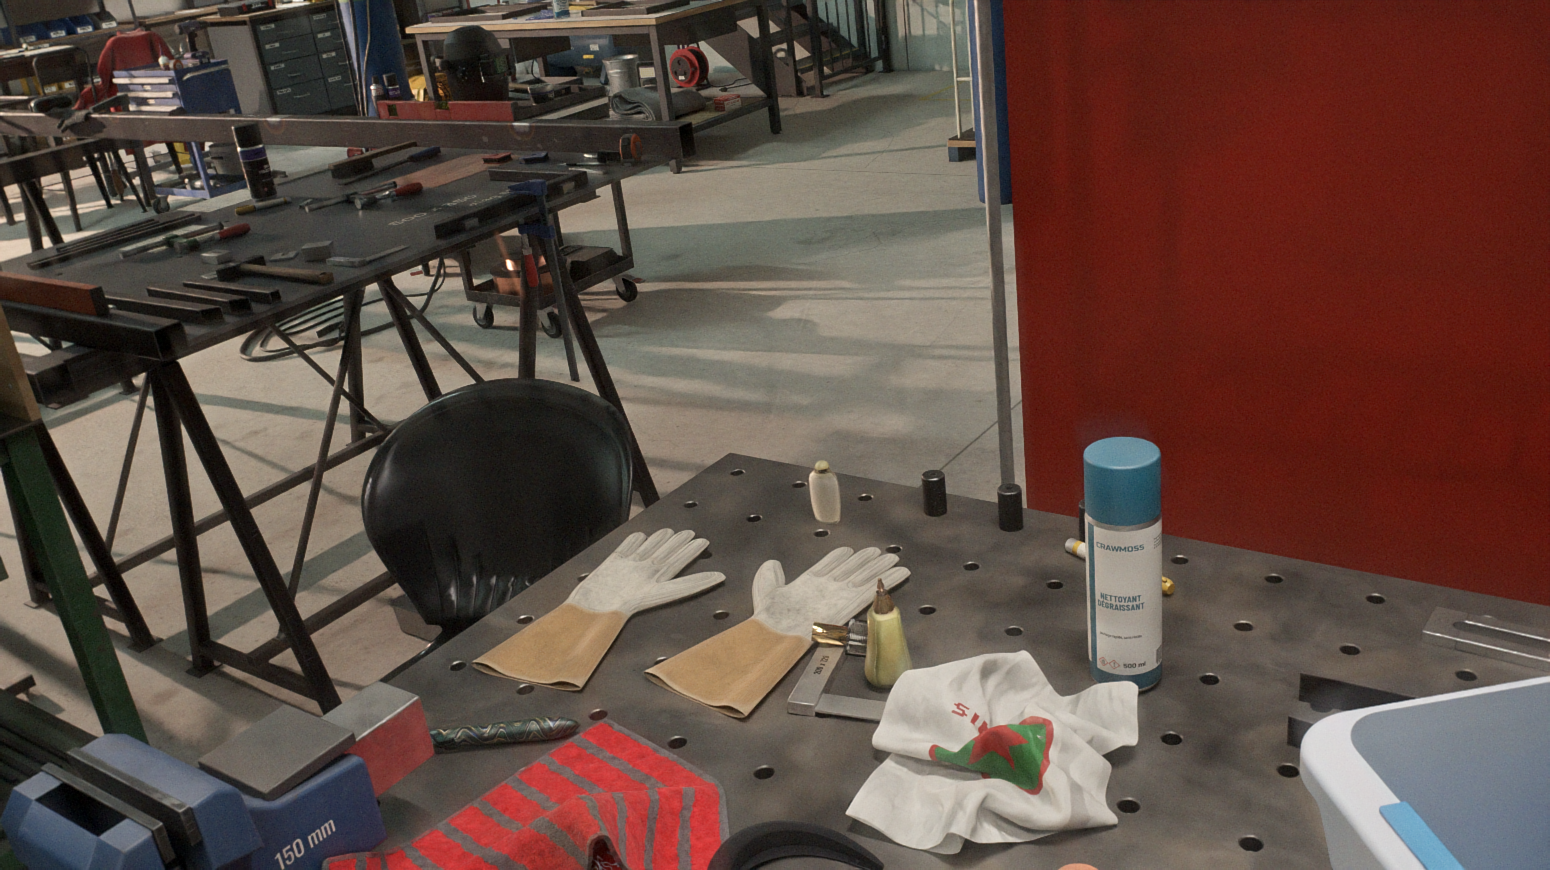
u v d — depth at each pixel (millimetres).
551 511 2095
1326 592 1367
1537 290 2042
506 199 3128
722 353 4735
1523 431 2133
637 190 7248
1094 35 2276
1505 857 688
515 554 2129
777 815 1148
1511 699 653
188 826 931
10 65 8178
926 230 5884
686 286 5523
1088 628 1250
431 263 6328
